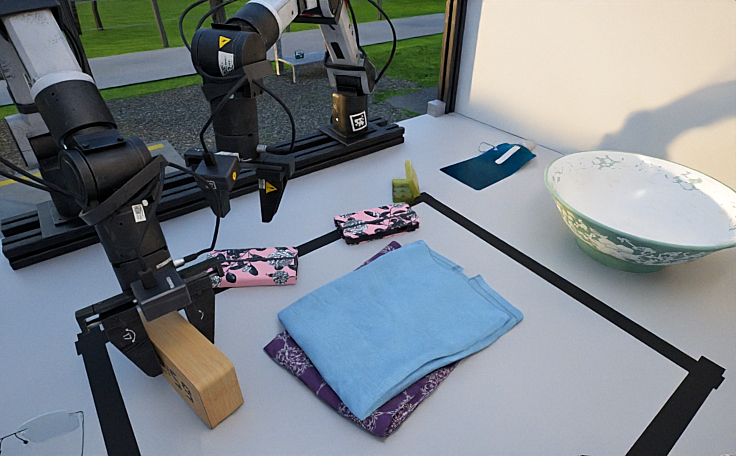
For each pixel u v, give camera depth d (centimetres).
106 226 41.5
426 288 60.7
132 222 42.1
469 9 110.2
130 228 42.0
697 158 80.4
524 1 97.6
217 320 58.4
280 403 48.1
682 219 70.6
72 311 59.6
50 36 41.8
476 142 108.2
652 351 54.0
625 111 88.0
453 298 59.5
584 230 63.2
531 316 59.1
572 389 49.5
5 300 61.3
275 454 43.3
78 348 54.2
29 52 40.4
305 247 72.0
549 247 72.1
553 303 61.2
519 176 93.2
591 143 96.2
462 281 61.8
